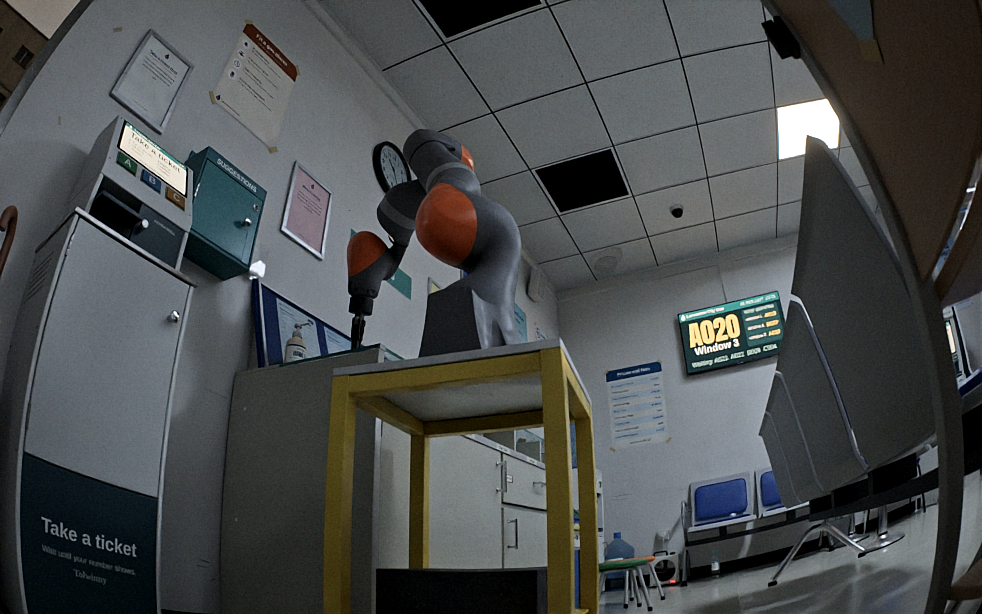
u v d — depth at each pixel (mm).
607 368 4639
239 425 1470
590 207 4013
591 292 4984
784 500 1997
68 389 783
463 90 3019
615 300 4861
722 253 4509
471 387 1032
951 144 225
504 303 1098
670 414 4197
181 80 1536
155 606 799
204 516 1323
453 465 1543
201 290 1526
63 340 795
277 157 1971
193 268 1511
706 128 3177
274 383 1465
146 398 956
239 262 1531
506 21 2556
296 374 1437
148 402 958
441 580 817
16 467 625
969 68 143
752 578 2531
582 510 1041
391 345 2441
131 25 1325
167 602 1093
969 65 141
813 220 726
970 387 380
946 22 147
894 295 492
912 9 196
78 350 824
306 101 2203
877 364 611
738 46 2520
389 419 1120
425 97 3068
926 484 612
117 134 1066
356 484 1204
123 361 923
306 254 2033
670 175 3639
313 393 1379
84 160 1166
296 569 1179
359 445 1245
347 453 918
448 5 2473
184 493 1286
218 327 1562
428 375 917
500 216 1191
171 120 1493
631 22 2501
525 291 4353
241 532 1308
